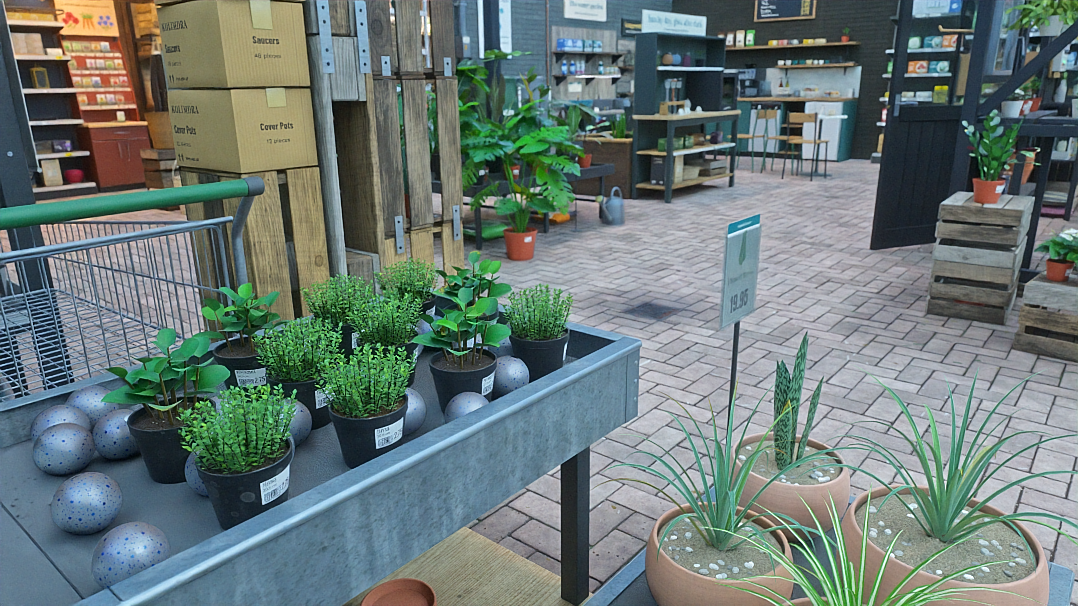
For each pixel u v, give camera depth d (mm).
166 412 953
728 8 11733
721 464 1109
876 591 939
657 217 6529
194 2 1513
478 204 5244
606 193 7656
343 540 814
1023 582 1011
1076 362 3078
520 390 1050
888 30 10324
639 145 7441
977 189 3566
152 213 7120
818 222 6195
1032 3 3901
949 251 3617
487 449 983
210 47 1510
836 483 1342
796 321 3666
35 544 814
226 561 695
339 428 935
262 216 1612
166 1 1589
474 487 977
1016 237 3427
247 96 1537
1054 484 2166
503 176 5846
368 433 925
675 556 1155
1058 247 3125
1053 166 7135
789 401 1338
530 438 1056
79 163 8618
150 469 925
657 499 2118
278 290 1676
